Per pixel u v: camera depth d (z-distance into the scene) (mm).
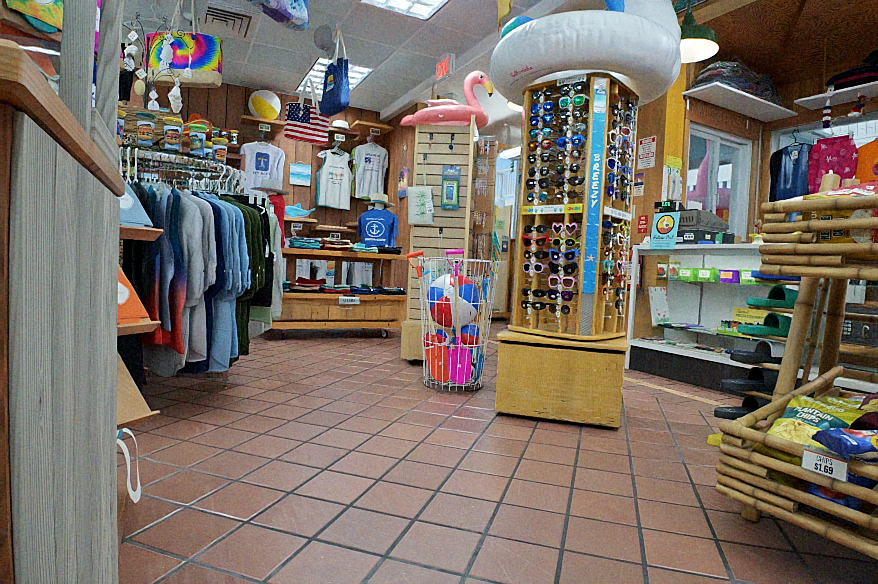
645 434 2301
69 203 426
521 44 2291
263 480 1613
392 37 4445
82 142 443
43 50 865
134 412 1004
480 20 4057
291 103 4779
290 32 4427
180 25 4336
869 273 1145
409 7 3918
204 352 2231
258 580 1101
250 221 2378
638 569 1216
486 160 3603
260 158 5810
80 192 471
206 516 1360
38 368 342
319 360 3653
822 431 1126
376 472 1732
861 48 3853
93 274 559
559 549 1299
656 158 4125
